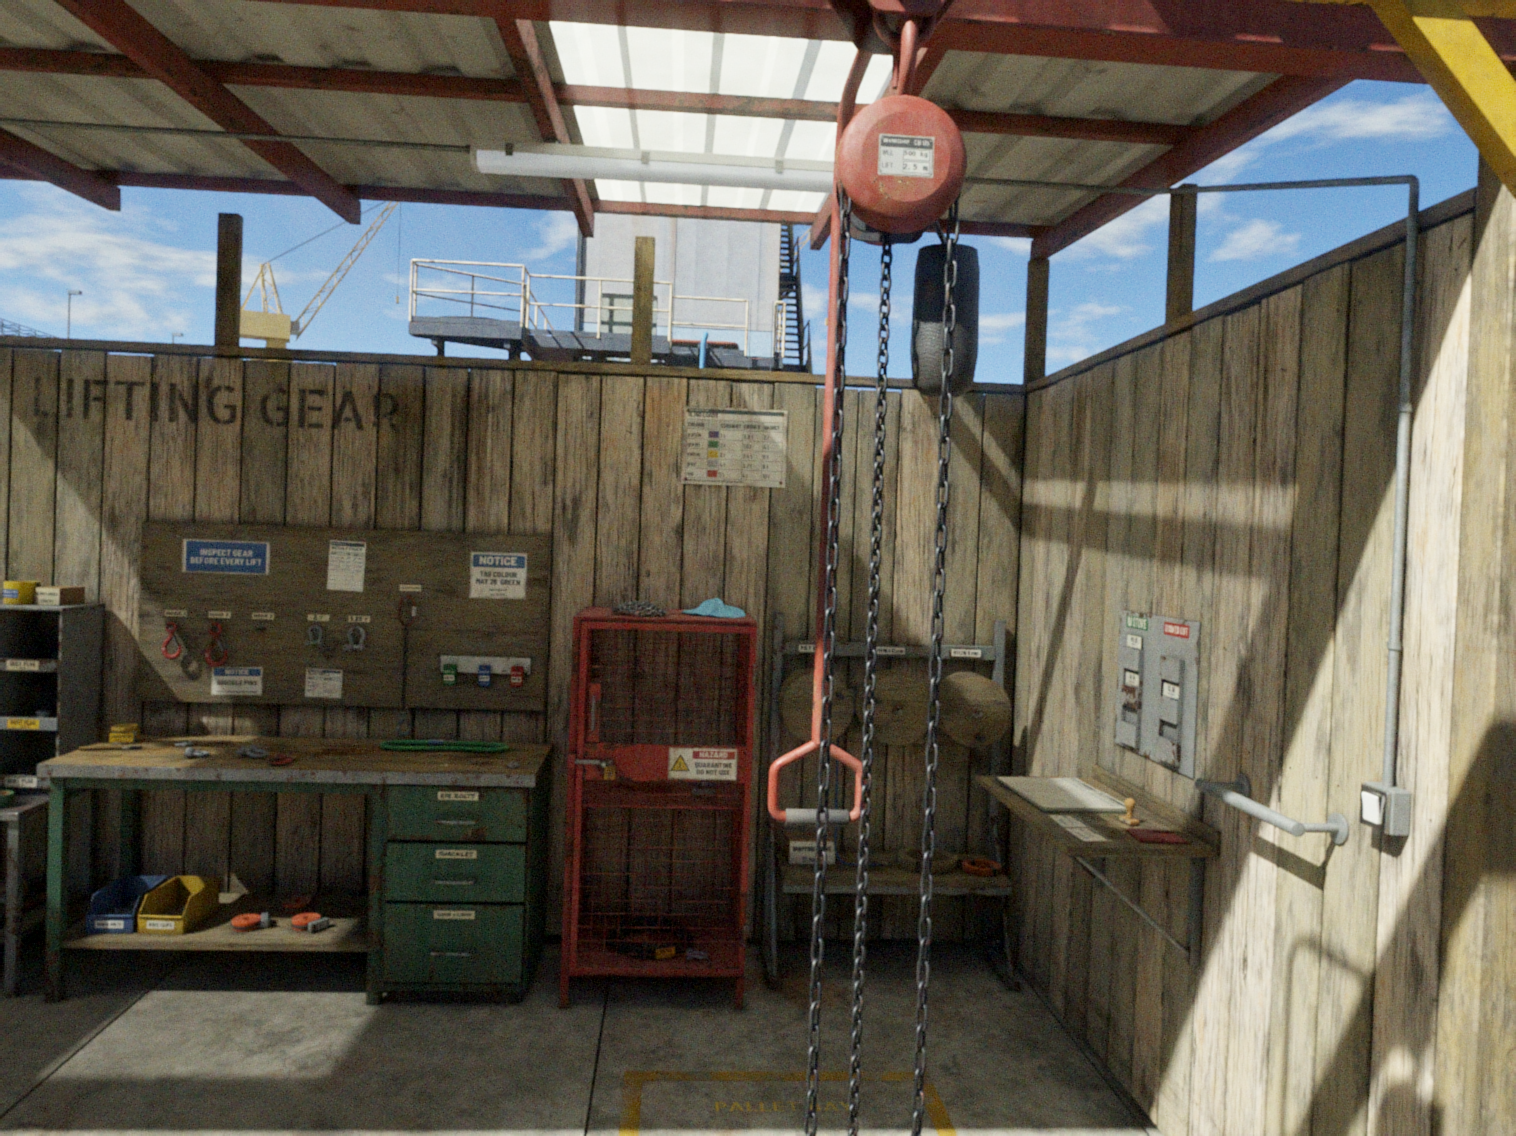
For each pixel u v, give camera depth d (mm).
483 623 4431
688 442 4508
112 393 4343
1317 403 2494
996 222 4614
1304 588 2520
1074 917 3858
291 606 4374
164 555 4335
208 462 4375
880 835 4600
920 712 4341
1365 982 2248
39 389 4323
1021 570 4591
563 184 3726
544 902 4416
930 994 4166
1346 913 2320
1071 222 4206
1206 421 3020
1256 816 2472
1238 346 2860
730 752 3920
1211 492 2977
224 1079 3330
